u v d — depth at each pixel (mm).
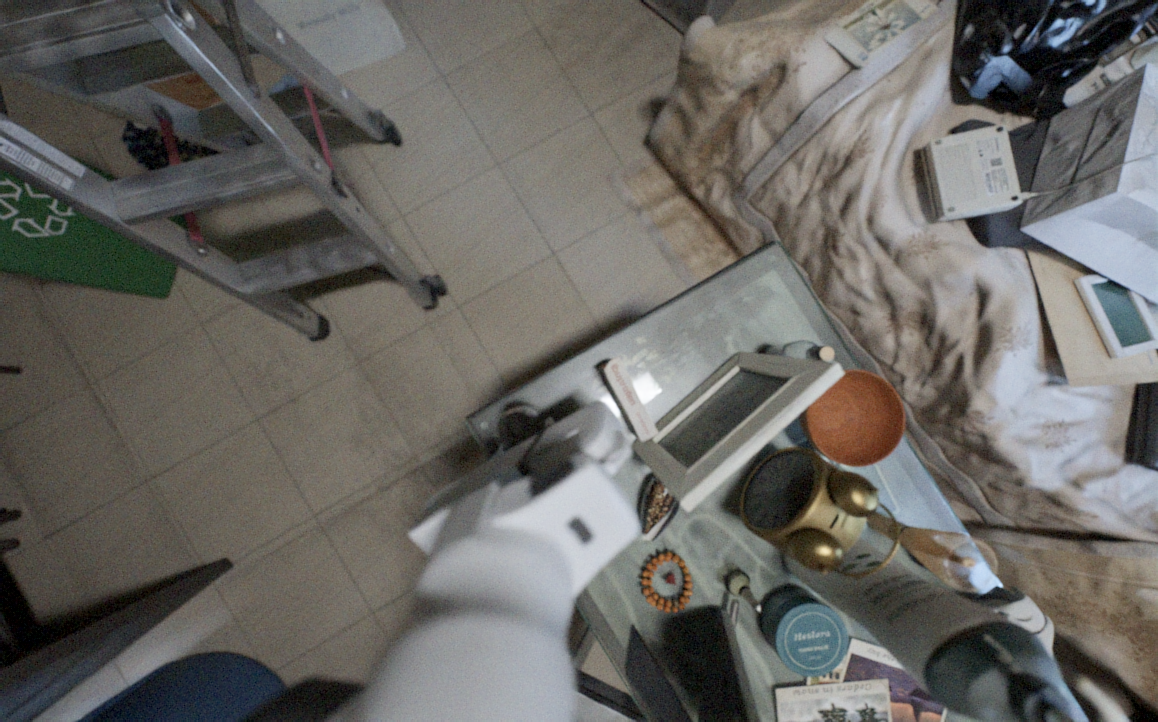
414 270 1096
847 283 877
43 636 1141
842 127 757
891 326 868
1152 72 650
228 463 1182
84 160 1214
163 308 1199
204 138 938
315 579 1174
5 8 476
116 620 874
